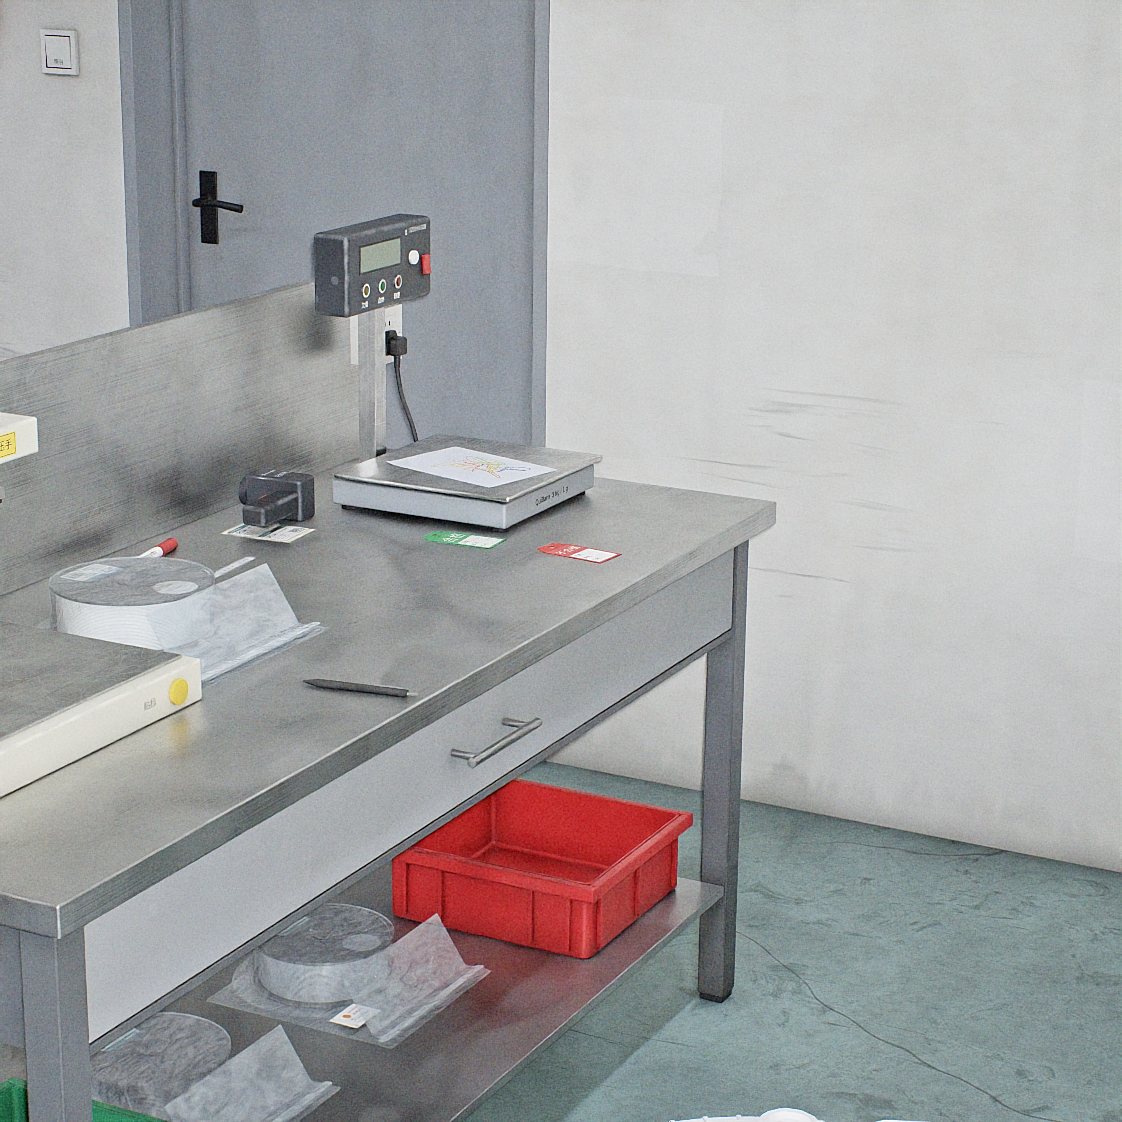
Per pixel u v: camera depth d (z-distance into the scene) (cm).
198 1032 325.4
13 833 249.6
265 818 262.6
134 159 509.2
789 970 407.6
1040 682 446.3
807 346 451.3
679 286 460.0
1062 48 417.2
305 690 292.2
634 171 458.6
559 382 476.4
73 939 240.8
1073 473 434.1
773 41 440.2
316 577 336.5
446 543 353.4
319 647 307.7
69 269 523.6
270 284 520.4
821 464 455.6
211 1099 317.5
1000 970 408.5
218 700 288.5
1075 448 432.9
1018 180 426.1
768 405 457.6
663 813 387.2
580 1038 383.7
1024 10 418.6
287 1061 332.6
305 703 287.8
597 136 460.3
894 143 434.6
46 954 239.2
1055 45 417.7
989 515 443.1
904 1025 389.2
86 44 507.8
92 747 271.1
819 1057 378.6
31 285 529.2
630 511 371.3
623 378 469.9
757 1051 380.3
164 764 268.5
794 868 448.0
